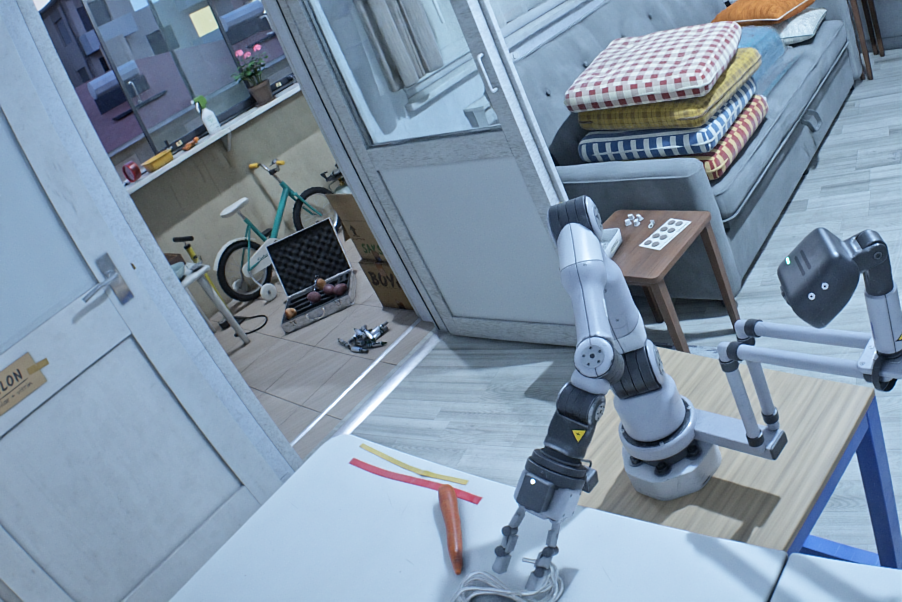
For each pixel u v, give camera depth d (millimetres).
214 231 3950
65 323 1576
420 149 2393
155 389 1781
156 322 1795
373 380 2765
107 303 1681
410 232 2675
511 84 2133
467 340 2836
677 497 1023
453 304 2786
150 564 1676
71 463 1544
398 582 888
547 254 2388
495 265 2540
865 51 3842
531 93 2636
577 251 886
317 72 2494
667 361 1330
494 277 2578
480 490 1020
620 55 2583
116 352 1698
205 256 3886
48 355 1526
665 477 1012
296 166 4470
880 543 1237
